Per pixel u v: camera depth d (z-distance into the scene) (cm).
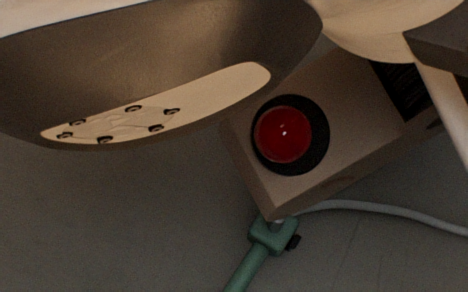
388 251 70.8
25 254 69.1
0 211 69.9
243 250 70.2
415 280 70.3
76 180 70.8
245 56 27.8
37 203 70.2
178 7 26.6
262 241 68.1
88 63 27.3
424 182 72.5
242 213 70.9
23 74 27.7
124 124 31.0
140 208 70.6
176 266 69.6
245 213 70.9
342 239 70.9
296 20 28.7
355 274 70.2
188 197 71.0
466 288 70.4
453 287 70.4
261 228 68.0
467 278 70.6
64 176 70.9
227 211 70.9
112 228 70.0
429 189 72.3
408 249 71.0
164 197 70.9
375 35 33.8
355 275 70.2
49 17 27.0
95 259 69.3
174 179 71.3
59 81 27.6
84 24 26.9
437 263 70.8
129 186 71.0
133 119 30.7
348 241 70.8
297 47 29.8
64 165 71.1
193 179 71.4
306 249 70.5
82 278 68.9
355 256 70.6
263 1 27.1
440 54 34.0
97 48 27.1
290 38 29.0
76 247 69.5
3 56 27.5
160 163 71.6
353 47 36.8
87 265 69.2
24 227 69.7
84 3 26.8
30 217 69.9
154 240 70.0
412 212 71.1
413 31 33.4
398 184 72.3
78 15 26.9
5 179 70.5
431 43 33.2
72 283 68.8
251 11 27.0
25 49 27.2
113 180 71.0
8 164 70.9
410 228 71.4
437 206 72.0
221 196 71.2
